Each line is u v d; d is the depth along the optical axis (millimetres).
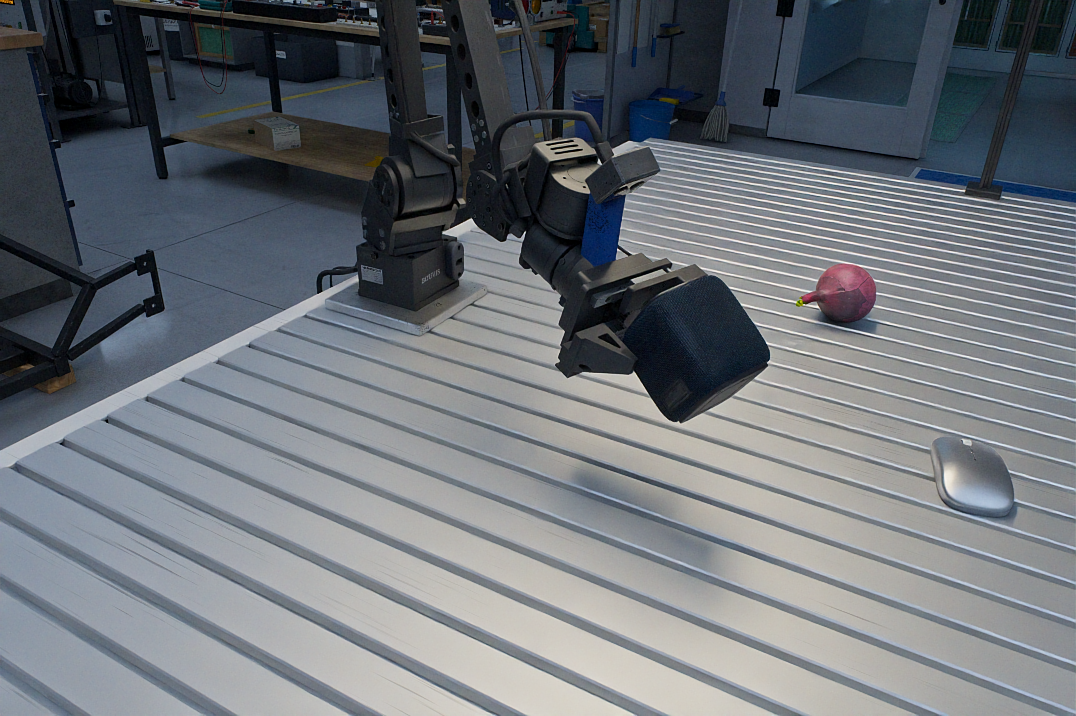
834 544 695
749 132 5589
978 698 555
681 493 752
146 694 541
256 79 6878
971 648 593
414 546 673
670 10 5449
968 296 1147
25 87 2756
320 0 4210
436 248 1033
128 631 587
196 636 584
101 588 622
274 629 592
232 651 574
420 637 589
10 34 2687
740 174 1652
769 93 5420
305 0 4201
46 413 2394
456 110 3278
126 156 4759
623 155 653
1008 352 1008
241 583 645
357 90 6589
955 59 8391
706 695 552
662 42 5490
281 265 3406
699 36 5664
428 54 8247
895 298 1140
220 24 3681
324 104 6106
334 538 678
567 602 622
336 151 4142
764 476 768
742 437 824
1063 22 7835
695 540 687
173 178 4413
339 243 3641
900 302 1123
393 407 856
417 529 690
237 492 727
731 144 5377
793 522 711
